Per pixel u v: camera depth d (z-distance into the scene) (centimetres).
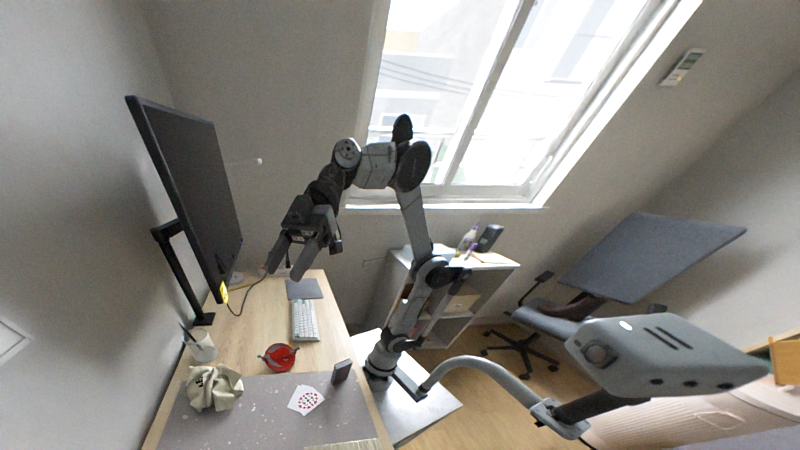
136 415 50.0
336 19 69.6
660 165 112.9
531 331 193.2
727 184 105.2
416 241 36.6
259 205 108.7
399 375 62.1
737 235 96.1
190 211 37.4
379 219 119.9
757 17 78.0
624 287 124.8
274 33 70.5
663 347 17.9
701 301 113.9
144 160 59.9
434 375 49.9
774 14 77.8
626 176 115.4
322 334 76.8
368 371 67.3
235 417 52.6
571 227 135.5
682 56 82.7
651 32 82.9
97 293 41.8
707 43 81.6
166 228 57.1
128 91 55.2
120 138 51.1
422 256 39.0
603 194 121.6
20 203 30.3
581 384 153.4
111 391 43.5
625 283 124.0
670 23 79.9
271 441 48.5
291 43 72.3
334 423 51.9
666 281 113.7
